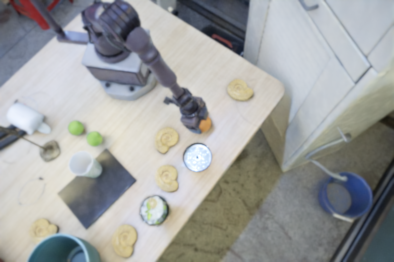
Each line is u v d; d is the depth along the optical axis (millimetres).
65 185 1023
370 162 1705
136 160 1034
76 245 932
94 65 979
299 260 1560
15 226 988
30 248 960
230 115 1065
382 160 1704
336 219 1615
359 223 1535
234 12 2049
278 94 1079
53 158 1056
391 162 1704
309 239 1591
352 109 863
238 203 1684
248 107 1070
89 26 827
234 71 1126
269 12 1065
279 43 1087
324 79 865
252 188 1706
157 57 669
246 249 1598
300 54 959
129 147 1053
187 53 1170
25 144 1089
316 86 926
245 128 1044
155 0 1767
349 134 1226
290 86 1135
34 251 800
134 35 607
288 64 1085
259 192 1695
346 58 731
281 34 1034
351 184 1573
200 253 1609
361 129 1294
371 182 1667
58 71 1189
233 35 2079
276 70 1205
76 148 1068
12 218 998
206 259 1596
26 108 1001
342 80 782
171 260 1608
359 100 798
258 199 1683
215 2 2117
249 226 1637
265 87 1092
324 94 897
